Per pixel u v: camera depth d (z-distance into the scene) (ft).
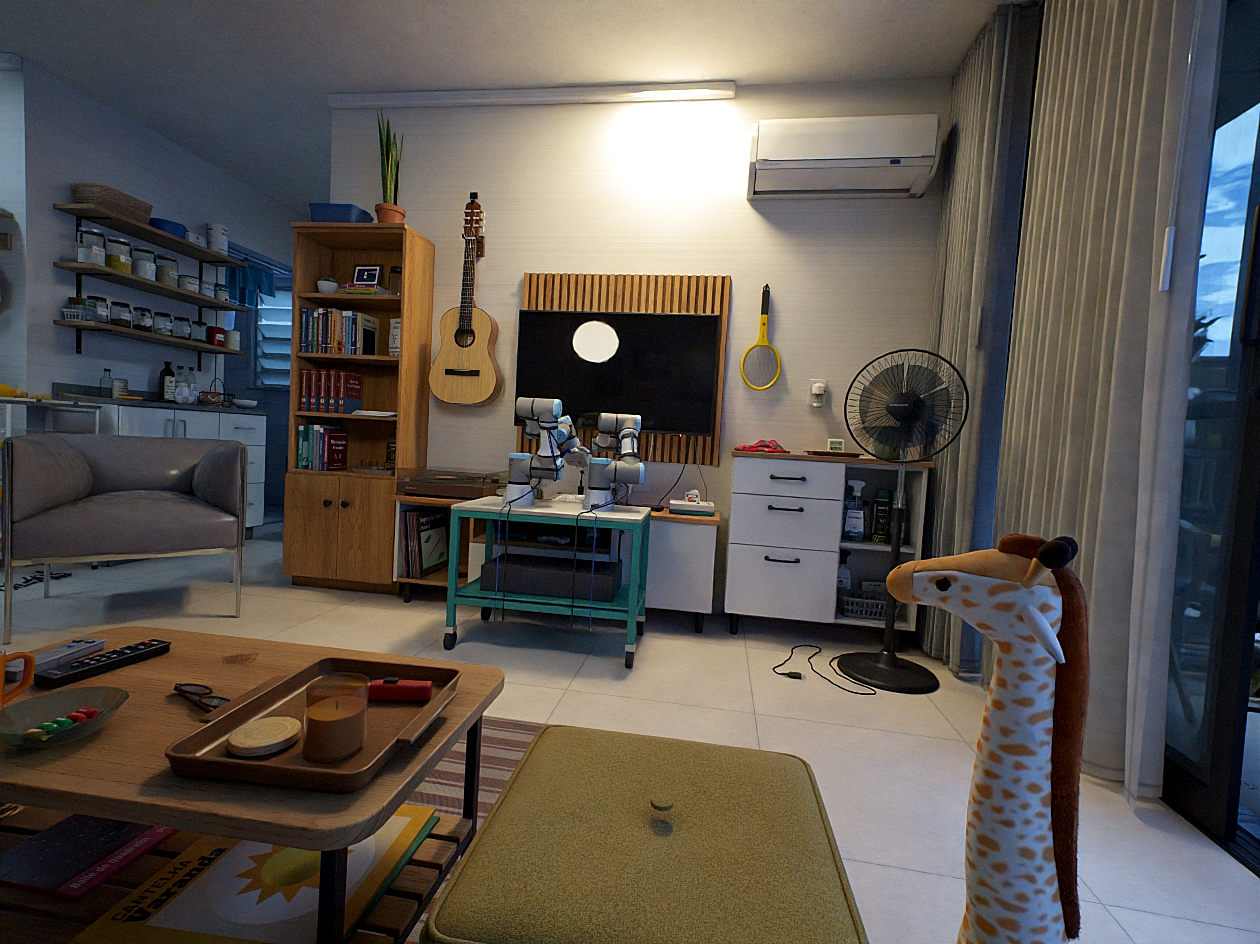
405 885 2.801
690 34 8.072
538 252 9.722
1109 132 5.379
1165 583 4.798
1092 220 5.459
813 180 8.593
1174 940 3.502
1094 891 3.843
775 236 9.132
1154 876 4.029
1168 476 4.584
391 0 7.798
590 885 1.754
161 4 8.209
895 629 8.180
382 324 10.147
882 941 3.331
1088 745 5.141
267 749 2.350
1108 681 5.051
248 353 19.010
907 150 8.181
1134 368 4.939
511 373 9.878
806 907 1.745
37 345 10.102
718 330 8.760
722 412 9.364
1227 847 4.358
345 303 9.776
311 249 9.719
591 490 7.505
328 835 1.977
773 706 6.226
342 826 1.994
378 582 9.338
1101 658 5.074
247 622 7.909
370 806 2.102
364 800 2.134
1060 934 2.045
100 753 2.355
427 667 3.114
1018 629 2.070
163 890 2.659
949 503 7.705
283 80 9.767
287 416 18.890
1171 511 4.776
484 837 1.972
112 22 8.666
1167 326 4.666
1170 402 4.612
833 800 4.621
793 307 9.132
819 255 9.043
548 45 8.464
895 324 8.915
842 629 9.097
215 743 2.429
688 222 9.328
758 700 6.350
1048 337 5.994
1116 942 3.452
